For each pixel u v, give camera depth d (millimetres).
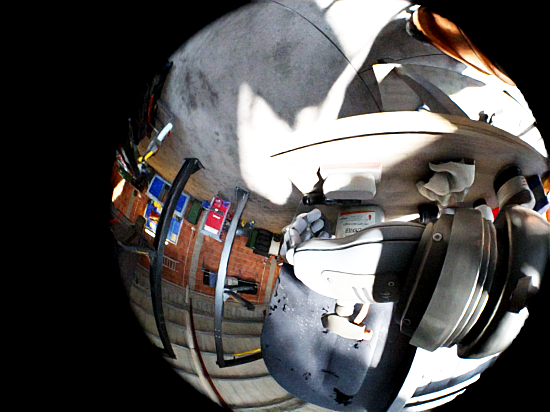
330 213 344
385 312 274
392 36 252
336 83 648
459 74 165
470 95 215
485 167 103
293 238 104
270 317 341
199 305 3132
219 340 1202
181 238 3223
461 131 79
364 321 273
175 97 392
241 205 2283
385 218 318
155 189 1973
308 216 142
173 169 1770
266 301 5876
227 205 2622
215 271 4237
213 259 4291
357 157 165
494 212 162
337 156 170
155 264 715
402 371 142
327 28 273
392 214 292
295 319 323
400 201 238
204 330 2180
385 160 159
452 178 125
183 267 3037
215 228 2344
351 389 139
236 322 3948
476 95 191
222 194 2683
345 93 710
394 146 136
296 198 2284
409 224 56
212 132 1030
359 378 163
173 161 1481
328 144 154
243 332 3530
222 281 1733
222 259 1848
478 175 121
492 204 156
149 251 604
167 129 512
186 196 3182
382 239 55
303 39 348
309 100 789
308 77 618
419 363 122
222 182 2125
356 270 57
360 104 769
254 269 5804
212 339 2047
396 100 413
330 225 448
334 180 170
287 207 2717
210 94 595
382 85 369
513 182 62
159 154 1178
